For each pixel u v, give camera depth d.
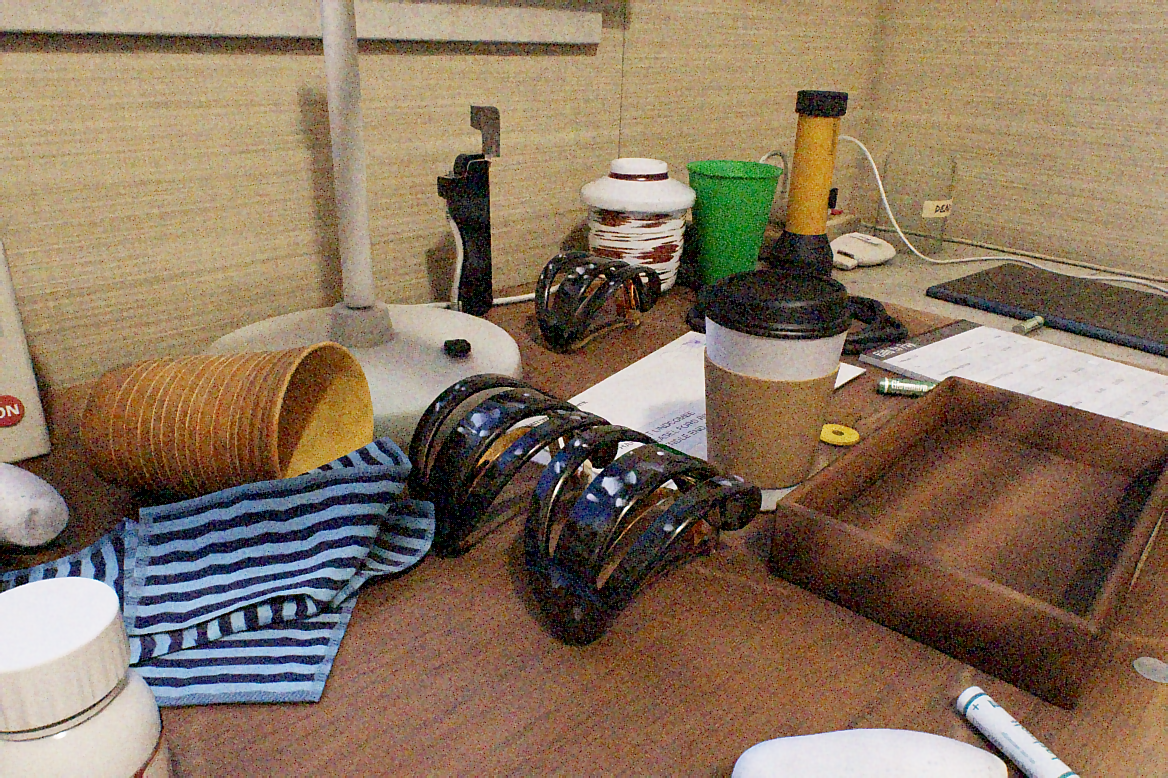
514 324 0.654
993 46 0.999
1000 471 0.440
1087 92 0.943
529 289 0.743
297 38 0.561
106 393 0.376
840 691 0.296
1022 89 0.988
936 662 0.311
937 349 0.613
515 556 0.366
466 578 0.350
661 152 0.863
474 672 0.299
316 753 0.264
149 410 0.365
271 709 0.280
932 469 0.440
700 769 0.263
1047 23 0.954
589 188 0.704
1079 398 0.535
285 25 0.551
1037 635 0.290
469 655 0.307
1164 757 0.273
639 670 0.303
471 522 0.342
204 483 0.364
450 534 0.351
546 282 0.600
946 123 1.059
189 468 0.360
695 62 0.860
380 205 0.652
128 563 0.324
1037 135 0.989
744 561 0.368
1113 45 0.915
